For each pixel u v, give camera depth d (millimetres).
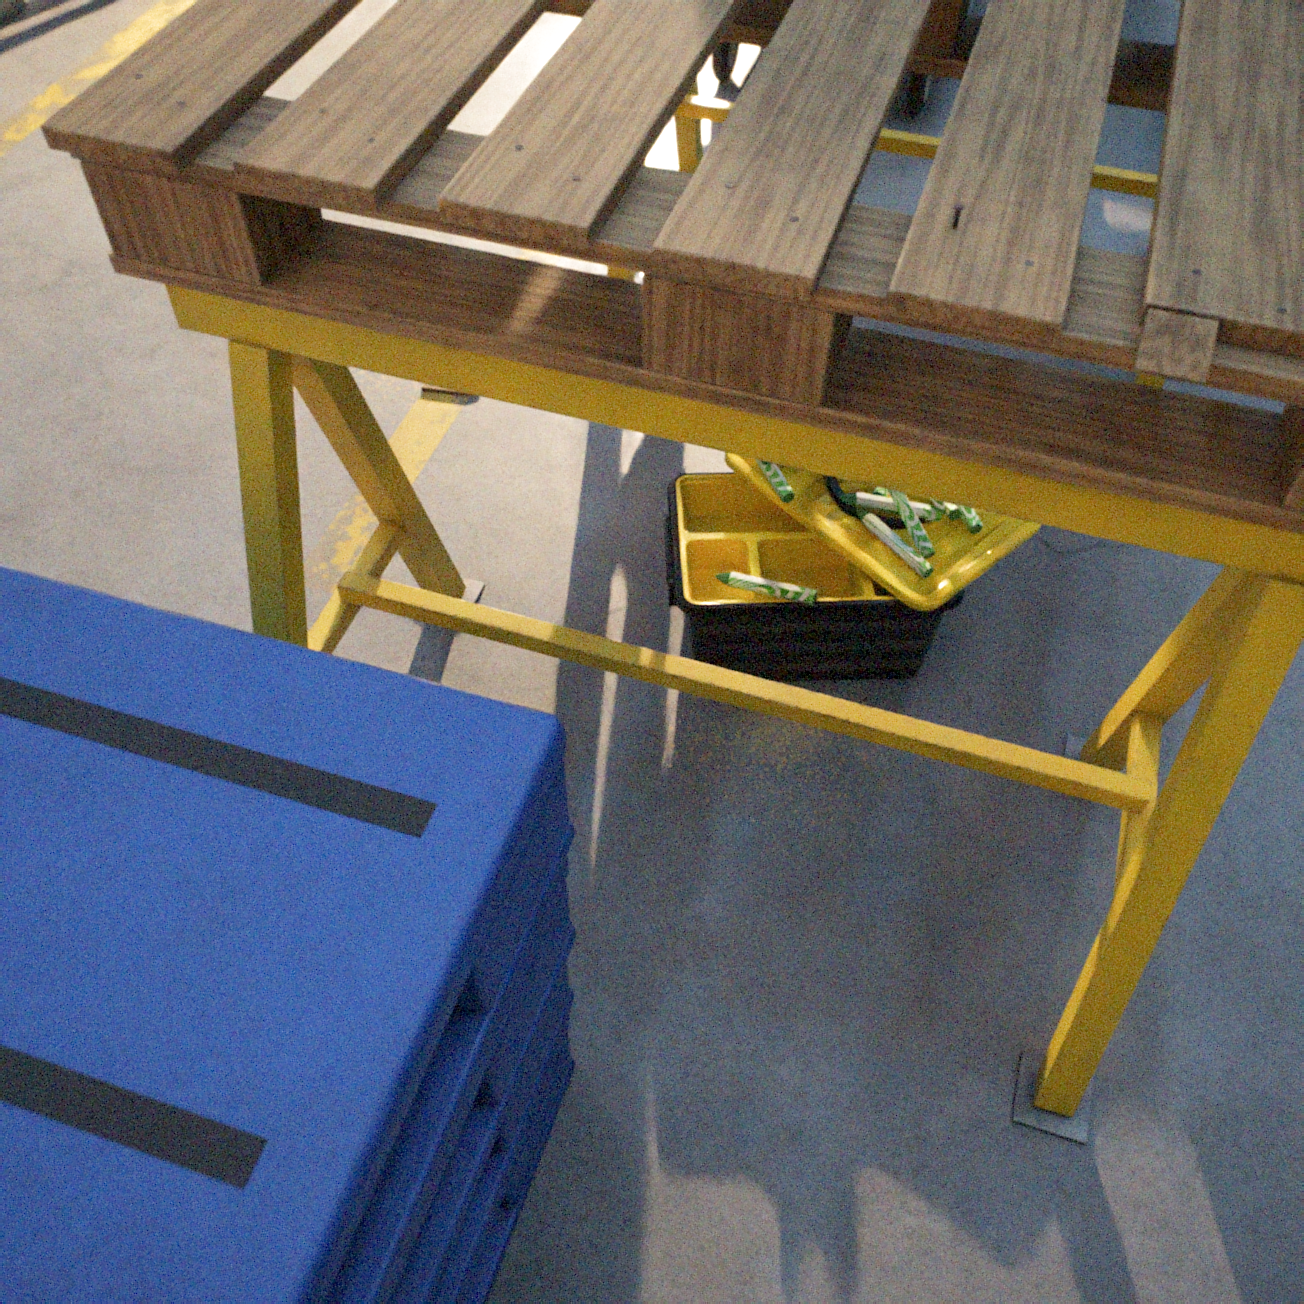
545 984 916
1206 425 839
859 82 900
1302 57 930
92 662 781
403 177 843
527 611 1570
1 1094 611
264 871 690
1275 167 831
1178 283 747
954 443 832
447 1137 730
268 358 1002
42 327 1927
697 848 1357
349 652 1526
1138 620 1569
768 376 839
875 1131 1168
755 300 797
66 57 2476
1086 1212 1124
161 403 1816
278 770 731
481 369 947
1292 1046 1223
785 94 888
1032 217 791
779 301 793
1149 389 862
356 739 746
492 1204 973
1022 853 1357
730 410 899
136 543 1639
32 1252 566
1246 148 847
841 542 1415
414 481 1717
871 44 937
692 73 921
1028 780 1139
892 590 1381
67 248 2061
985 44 939
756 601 1383
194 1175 588
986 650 1536
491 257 955
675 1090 1191
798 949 1283
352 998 644
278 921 671
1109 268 788
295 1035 631
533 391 947
